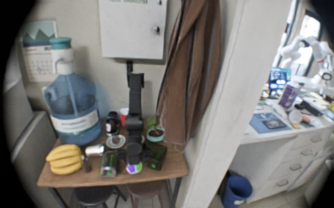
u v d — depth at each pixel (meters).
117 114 1.088
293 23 2.648
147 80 1.005
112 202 1.246
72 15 0.718
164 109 0.616
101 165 0.701
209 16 0.473
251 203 1.352
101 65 0.890
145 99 1.076
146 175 0.736
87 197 0.862
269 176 1.052
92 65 0.877
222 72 0.485
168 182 1.397
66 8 0.692
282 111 1.036
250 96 0.521
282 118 0.949
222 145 0.629
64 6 0.685
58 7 0.678
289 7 0.380
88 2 0.707
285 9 0.382
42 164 0.824
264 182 1.096
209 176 0.738
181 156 0.865
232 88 0.485
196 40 0.466
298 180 1.287
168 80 0.533
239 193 1.354
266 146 1.094
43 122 0.875
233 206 1.239
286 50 1.637
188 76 0.572
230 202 1.228
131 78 0.697
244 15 0.374
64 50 0.626
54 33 0.734
